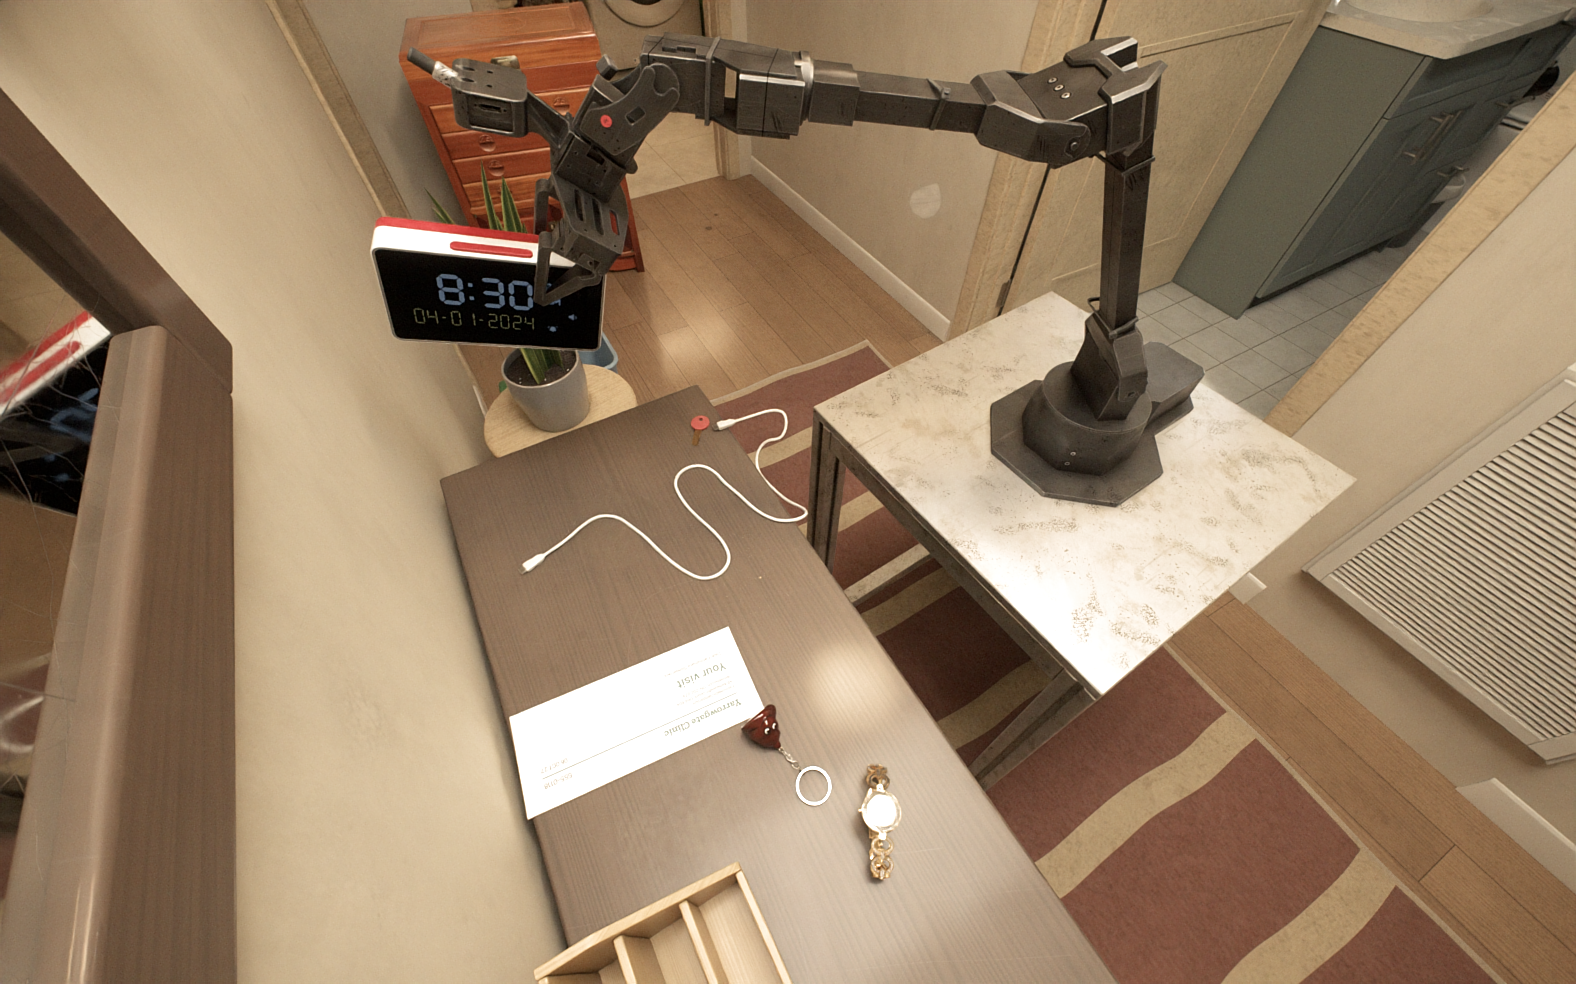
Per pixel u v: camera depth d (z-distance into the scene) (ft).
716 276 7.812
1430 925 3.591
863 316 7.270
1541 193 2.771
